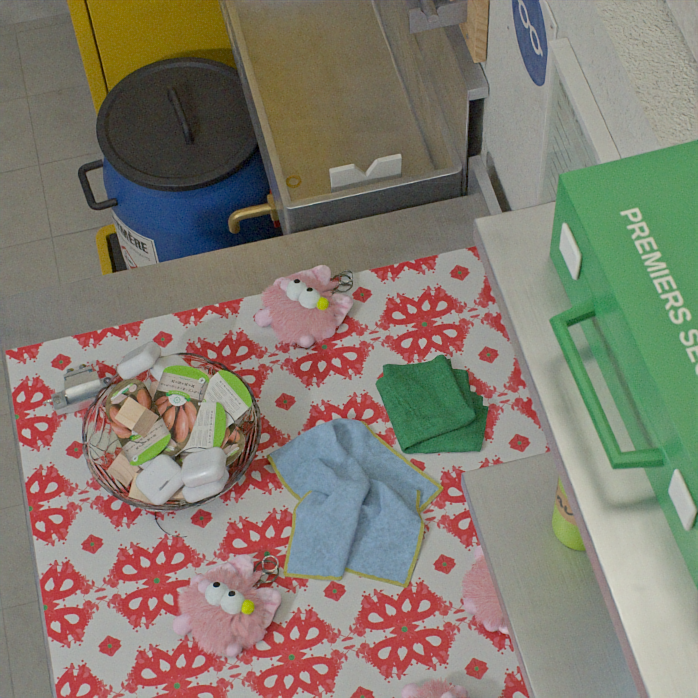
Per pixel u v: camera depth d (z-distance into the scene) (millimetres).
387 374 1955
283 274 2060
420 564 1826
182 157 2559
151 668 1767
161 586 1821
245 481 1893
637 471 941
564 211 968
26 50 3524
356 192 2105
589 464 944
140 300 2044
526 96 1817
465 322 2008
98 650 1781
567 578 1293
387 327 2008
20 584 2810
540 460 1354
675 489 876
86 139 3375
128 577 1829
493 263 1028
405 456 1904
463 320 2010
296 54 2400
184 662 1769
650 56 1444
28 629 2762
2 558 2839
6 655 2737
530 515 1325
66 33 3549
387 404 1928
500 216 1048
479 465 1894
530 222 1045
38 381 1980
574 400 969
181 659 1771
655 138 1394
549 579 1293
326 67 2383
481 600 1764
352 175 2147
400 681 1749
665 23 1466
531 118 1817
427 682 1747
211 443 1829
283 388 1963
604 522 923
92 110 3420
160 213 2594
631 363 911
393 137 2304
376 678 1752
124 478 1857
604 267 920
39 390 1973
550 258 1028
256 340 2003
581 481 938
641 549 913
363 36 2416
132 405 1827
